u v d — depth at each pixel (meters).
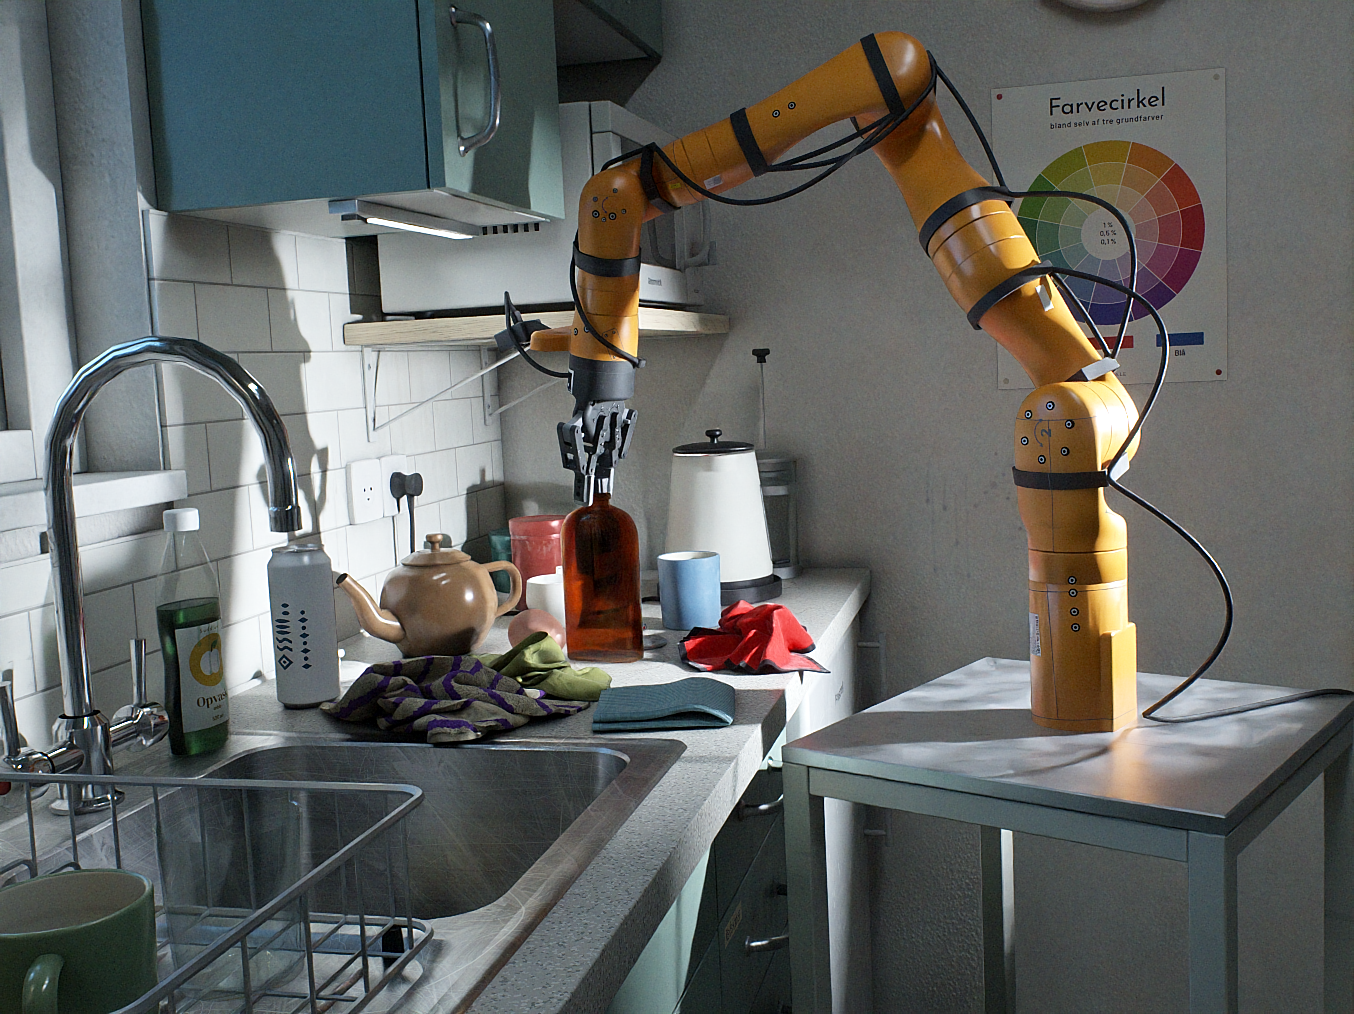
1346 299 2.024
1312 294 2.034
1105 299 2.102
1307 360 2.046
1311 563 2.076
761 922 1.504
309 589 1.446
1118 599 1.328
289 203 1.430
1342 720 1.359
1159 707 1.319
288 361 1.687
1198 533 2.110
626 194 1.474
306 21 1.386
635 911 0.891
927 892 2.274
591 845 0.990
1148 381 2.100
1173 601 2.130
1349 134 1.999
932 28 2.121
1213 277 2.062
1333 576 2.070
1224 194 2.046
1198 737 1.294
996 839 1.661
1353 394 2.036
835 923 1.872
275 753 1.315
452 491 2.157
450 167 1.382
